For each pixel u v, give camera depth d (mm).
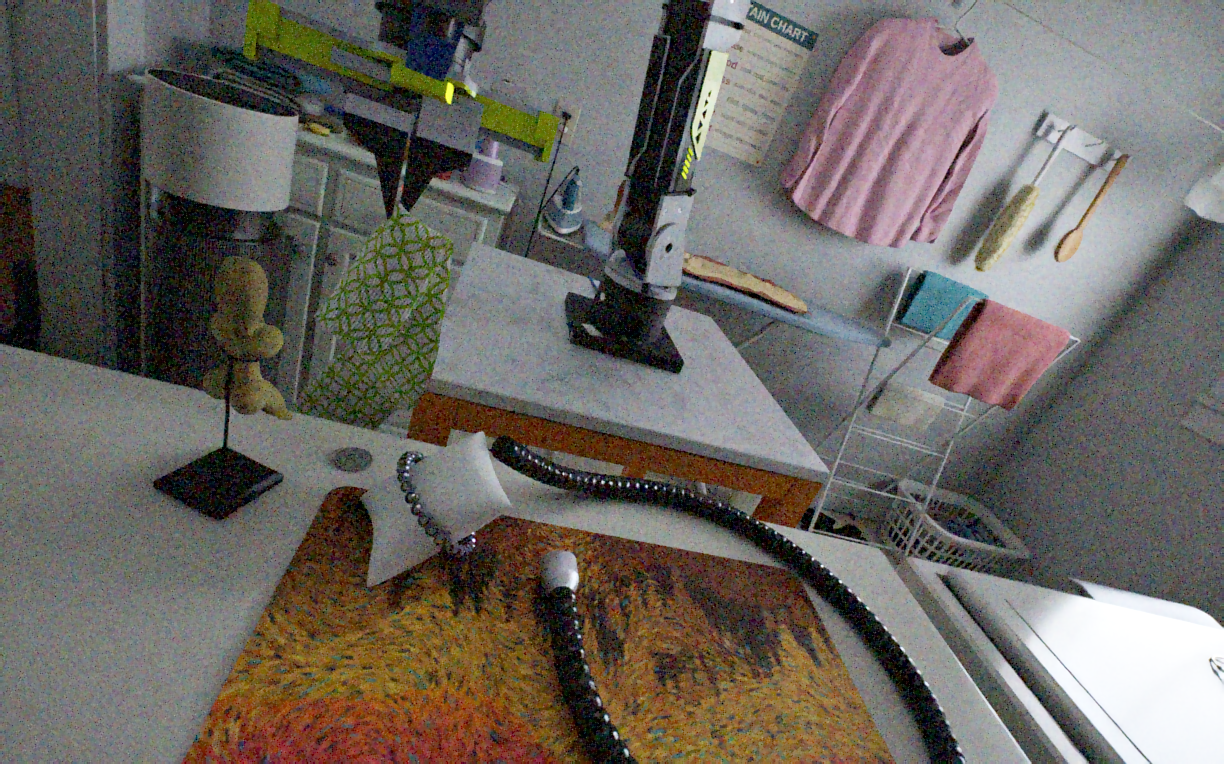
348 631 272
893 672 382
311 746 225
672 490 462
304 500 334
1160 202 1985
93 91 1158
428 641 282
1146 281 2134
